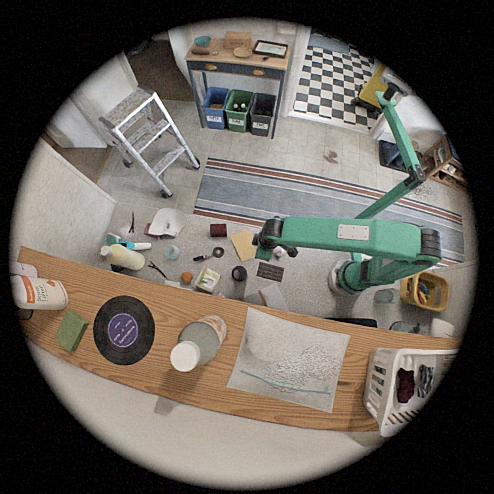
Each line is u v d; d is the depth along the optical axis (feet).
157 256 3.175
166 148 6.998
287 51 4.638
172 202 6.556
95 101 5.494
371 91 6.646
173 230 3.227
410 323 2.937
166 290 1.675
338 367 1.436
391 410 1.399
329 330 1.605
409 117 5.773
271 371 1.439
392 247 1.296
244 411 1.480
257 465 0.979
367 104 7.119
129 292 1.672
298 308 3.006
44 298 1.388
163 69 7.947
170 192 6.313
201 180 6.715
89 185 2.711
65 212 2.403
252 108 6.274
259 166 6.800
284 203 6.519
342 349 1.527
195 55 4.610
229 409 1.483
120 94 6.462
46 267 1.716
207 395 1.506
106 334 1.591
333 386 1.483
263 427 1.396
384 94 1.785
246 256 3.116
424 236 1.252
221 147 6.983
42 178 1.944
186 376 1.536
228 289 3.067
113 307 1.638
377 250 1.312
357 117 7.299
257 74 4.753
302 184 6.660
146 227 3.230
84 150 7.067
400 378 1.444
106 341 1.579
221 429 1.281
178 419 1.284
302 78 7.733
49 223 2.190
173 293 1.670
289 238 1.585
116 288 1.678
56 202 2.230
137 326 1.607
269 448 1.157
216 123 6.857
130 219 3.307
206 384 1.524
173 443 1.031
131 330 1.600
